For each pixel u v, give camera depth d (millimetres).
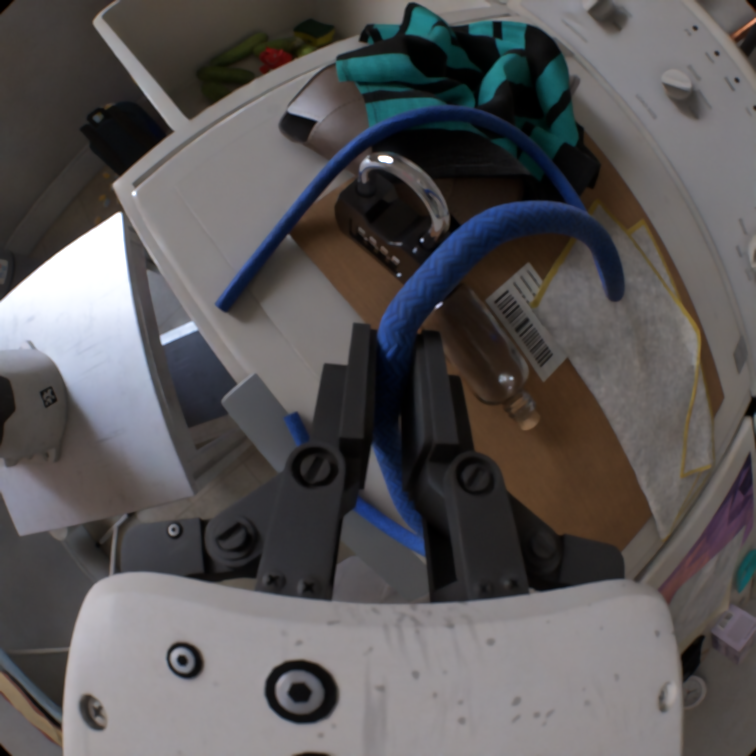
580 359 213
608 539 239
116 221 308
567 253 215
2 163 490
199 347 836
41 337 301
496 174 163
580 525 233
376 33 174
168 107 240
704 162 198
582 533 234
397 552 222
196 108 525
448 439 66
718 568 303
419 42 144
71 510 317
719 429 261
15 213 712
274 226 201
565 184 183
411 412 86
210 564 52
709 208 227
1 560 535
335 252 201
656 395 231
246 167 195
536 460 224
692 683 307
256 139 194
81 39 371
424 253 157
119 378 321
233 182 195
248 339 204
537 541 58
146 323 344
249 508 58
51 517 312
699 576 295
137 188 187
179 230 194
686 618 301
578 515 232
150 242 202
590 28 180
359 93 163
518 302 216
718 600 320
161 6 267
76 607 729
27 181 662
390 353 86
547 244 217
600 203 218
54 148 666
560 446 226
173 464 334
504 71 151
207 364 842
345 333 210
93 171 931
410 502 112
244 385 204
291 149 198
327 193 203
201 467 392
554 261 218
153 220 191
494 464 65
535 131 186
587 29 184
